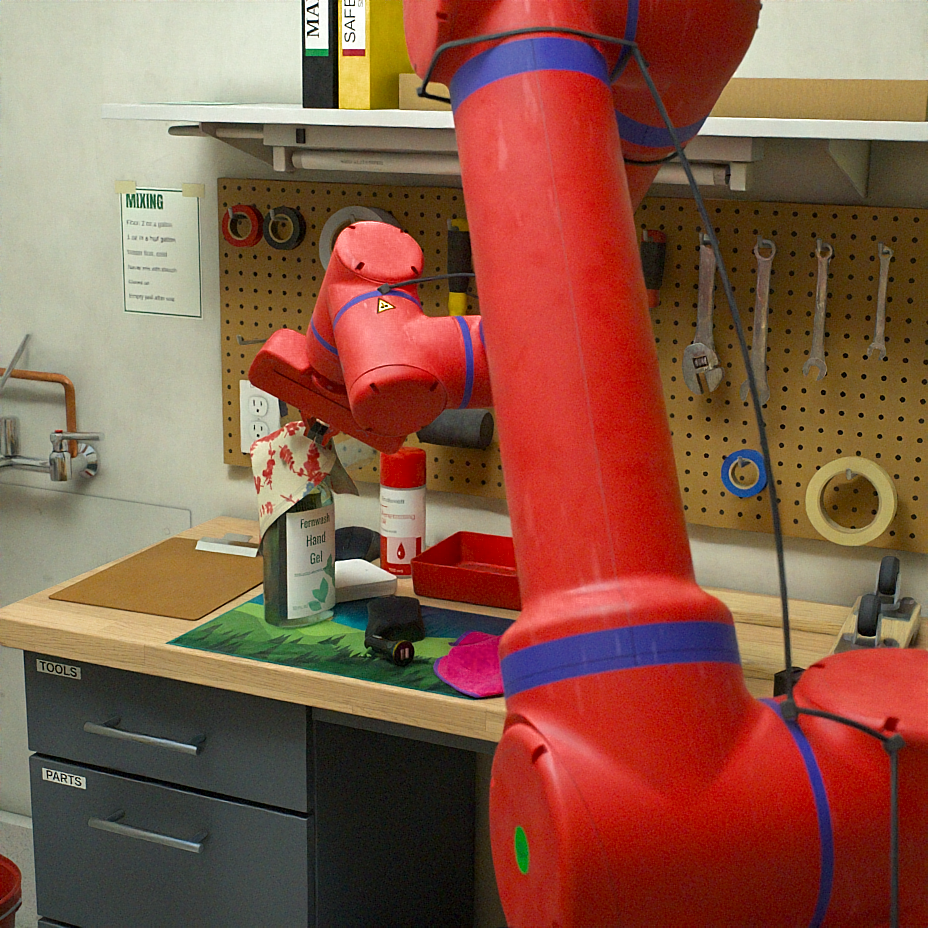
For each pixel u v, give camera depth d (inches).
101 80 98.19
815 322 80.33
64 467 101.93
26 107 100.95
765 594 86.79
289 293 94.75
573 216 43.09
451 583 84.50
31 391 105.46
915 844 39.45
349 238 68.37
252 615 82.15
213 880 80.79
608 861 37.26
